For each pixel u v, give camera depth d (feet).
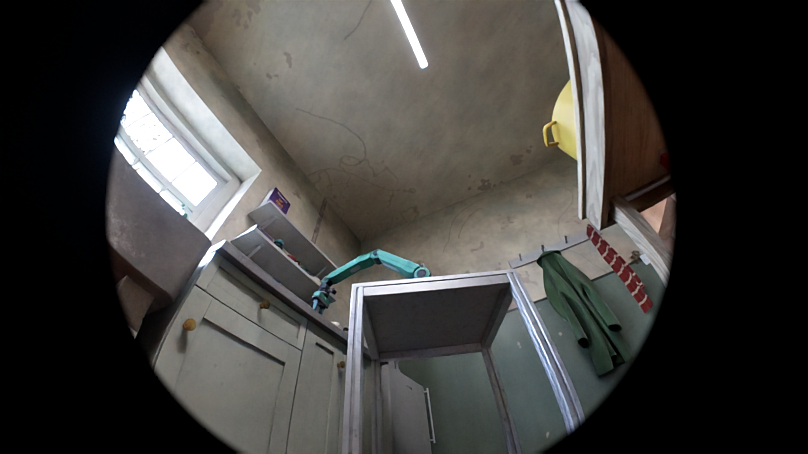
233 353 2.291
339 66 6.666
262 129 7.286
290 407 2.554
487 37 6.338
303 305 3.393
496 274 2.818
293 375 2.815
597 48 1.025
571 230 6.595
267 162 6.917
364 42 6.330
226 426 1.831
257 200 5.951
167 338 1.756
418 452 3.920
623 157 1.629
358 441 1.653
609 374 3.918
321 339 3.568
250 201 5.713
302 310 3.358
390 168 8.709
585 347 4.364
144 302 1.749
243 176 6.619
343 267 4.755
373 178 8.919
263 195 6.229
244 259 2.790
